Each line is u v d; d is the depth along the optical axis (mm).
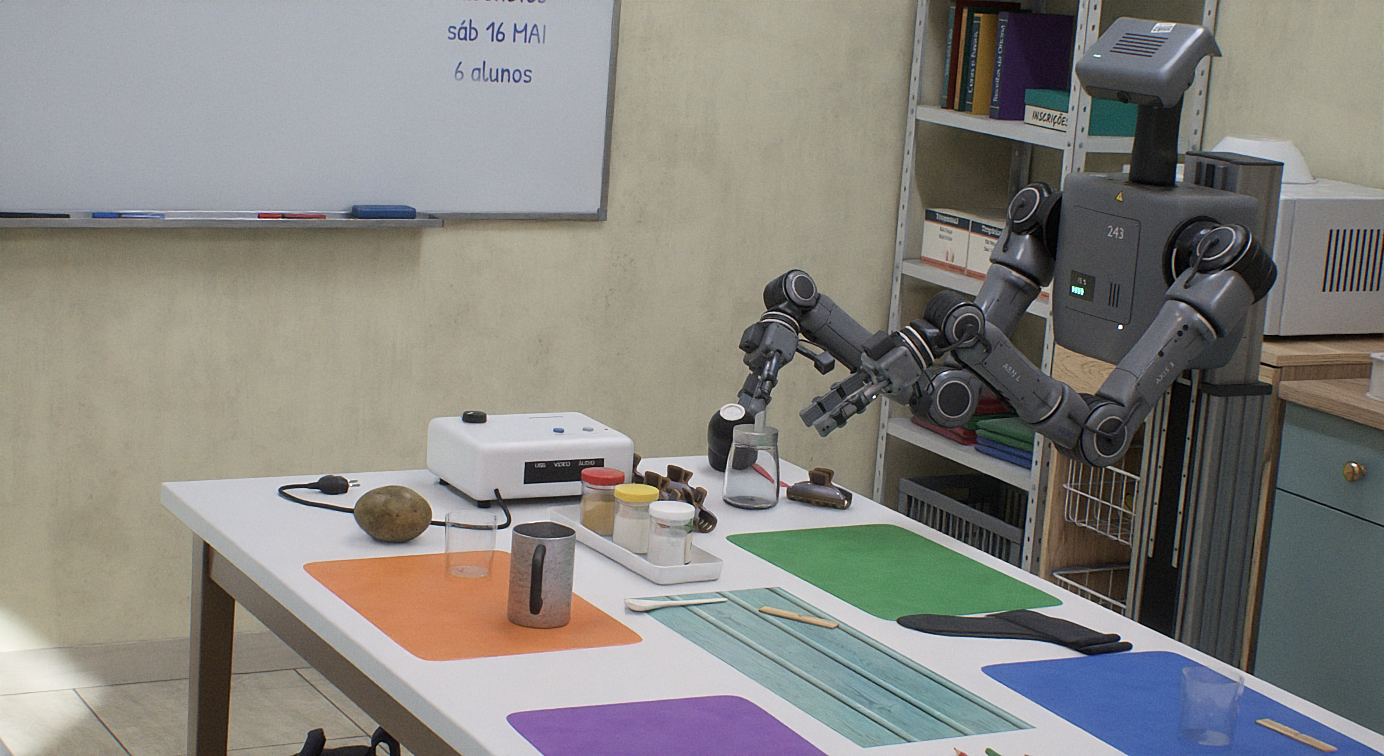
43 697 4859
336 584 2984
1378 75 4723
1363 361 4456
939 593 3140
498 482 3376
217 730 3428
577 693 2660
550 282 5241
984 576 3235
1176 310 3623
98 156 4721
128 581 4936
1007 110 5304
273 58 4843
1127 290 3790
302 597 2930
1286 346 4446
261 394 4988
